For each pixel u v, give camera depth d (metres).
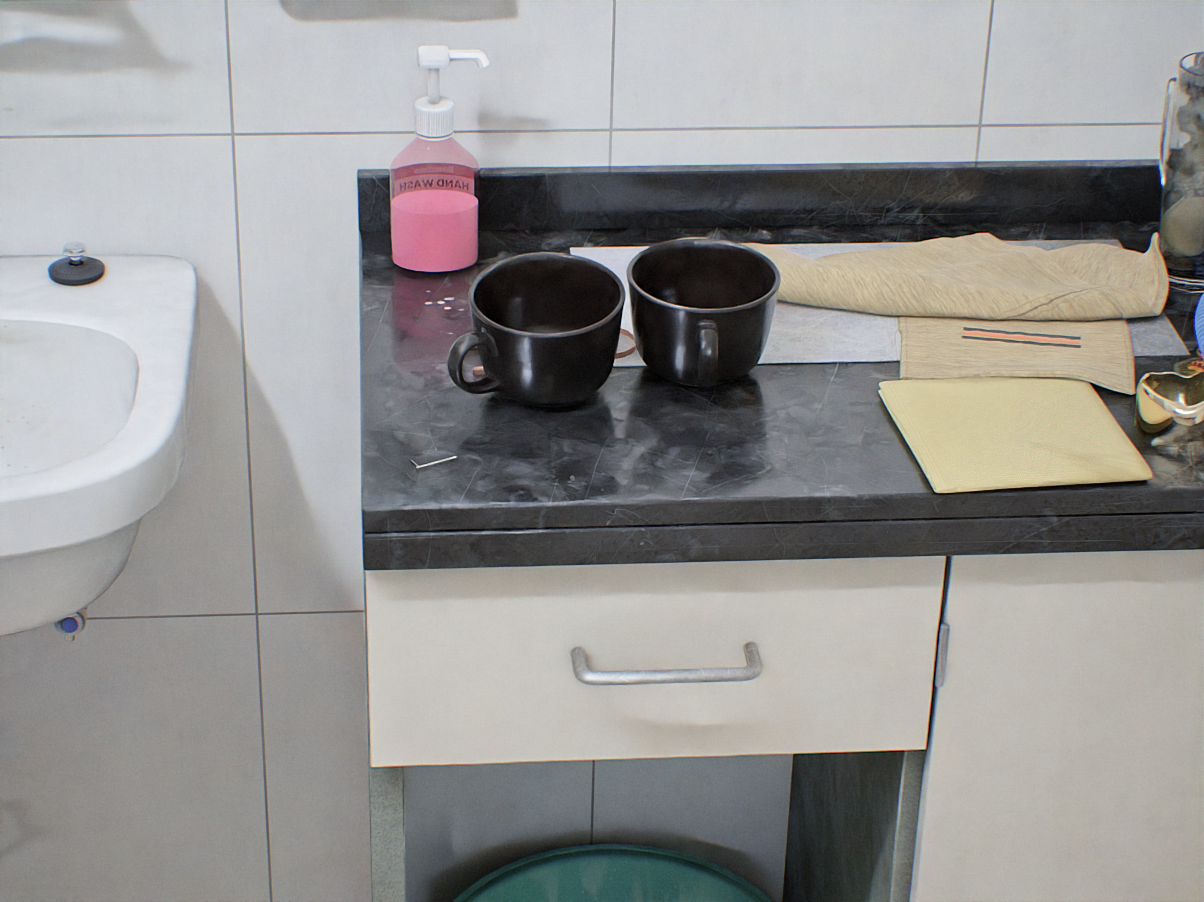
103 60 1.972
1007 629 1.776
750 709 1.791
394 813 1.835
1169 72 2.050
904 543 1.714
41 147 2.002
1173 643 1.794
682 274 1.862
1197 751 1.842
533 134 2.031
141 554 2.190
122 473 1.747
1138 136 2.076
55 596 1.795
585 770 2.341
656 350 1.802
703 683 1.777
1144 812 1.866
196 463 2.151
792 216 2.067
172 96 1.991
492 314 1.813
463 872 2.386
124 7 1.952
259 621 2.233
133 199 2.030
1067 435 1.754
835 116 2.045
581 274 1.815
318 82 1.995
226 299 2.079
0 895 2.355
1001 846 1.870
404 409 1.785
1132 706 1.818
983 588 1.758
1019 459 1.721
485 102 2.015
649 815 2.372
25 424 1.983
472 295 1.772
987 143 2.068
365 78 1.997
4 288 1.987
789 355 1.868
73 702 2.258
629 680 1.726
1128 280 1.982
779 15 1.999
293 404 2.132
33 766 2.288
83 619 2.118
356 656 2.259
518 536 1.686
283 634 2.242
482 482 1.698
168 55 1.974
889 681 1.790
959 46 2.025
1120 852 1.882
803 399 1.811
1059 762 1.837
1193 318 1.940
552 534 1.688
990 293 1.909
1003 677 1.796
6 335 1.955
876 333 1.902
